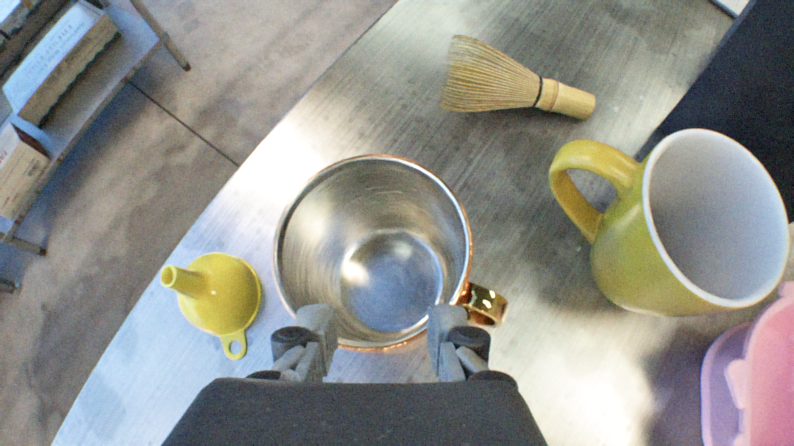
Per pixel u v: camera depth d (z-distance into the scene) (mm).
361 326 246
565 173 202
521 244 257
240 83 1462
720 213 186
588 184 268
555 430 216
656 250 144
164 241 1256
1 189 1015
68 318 1187
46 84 1155
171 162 1366
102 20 1228
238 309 238
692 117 240
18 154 1029
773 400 190
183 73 1525
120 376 246
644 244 151
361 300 252
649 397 215
